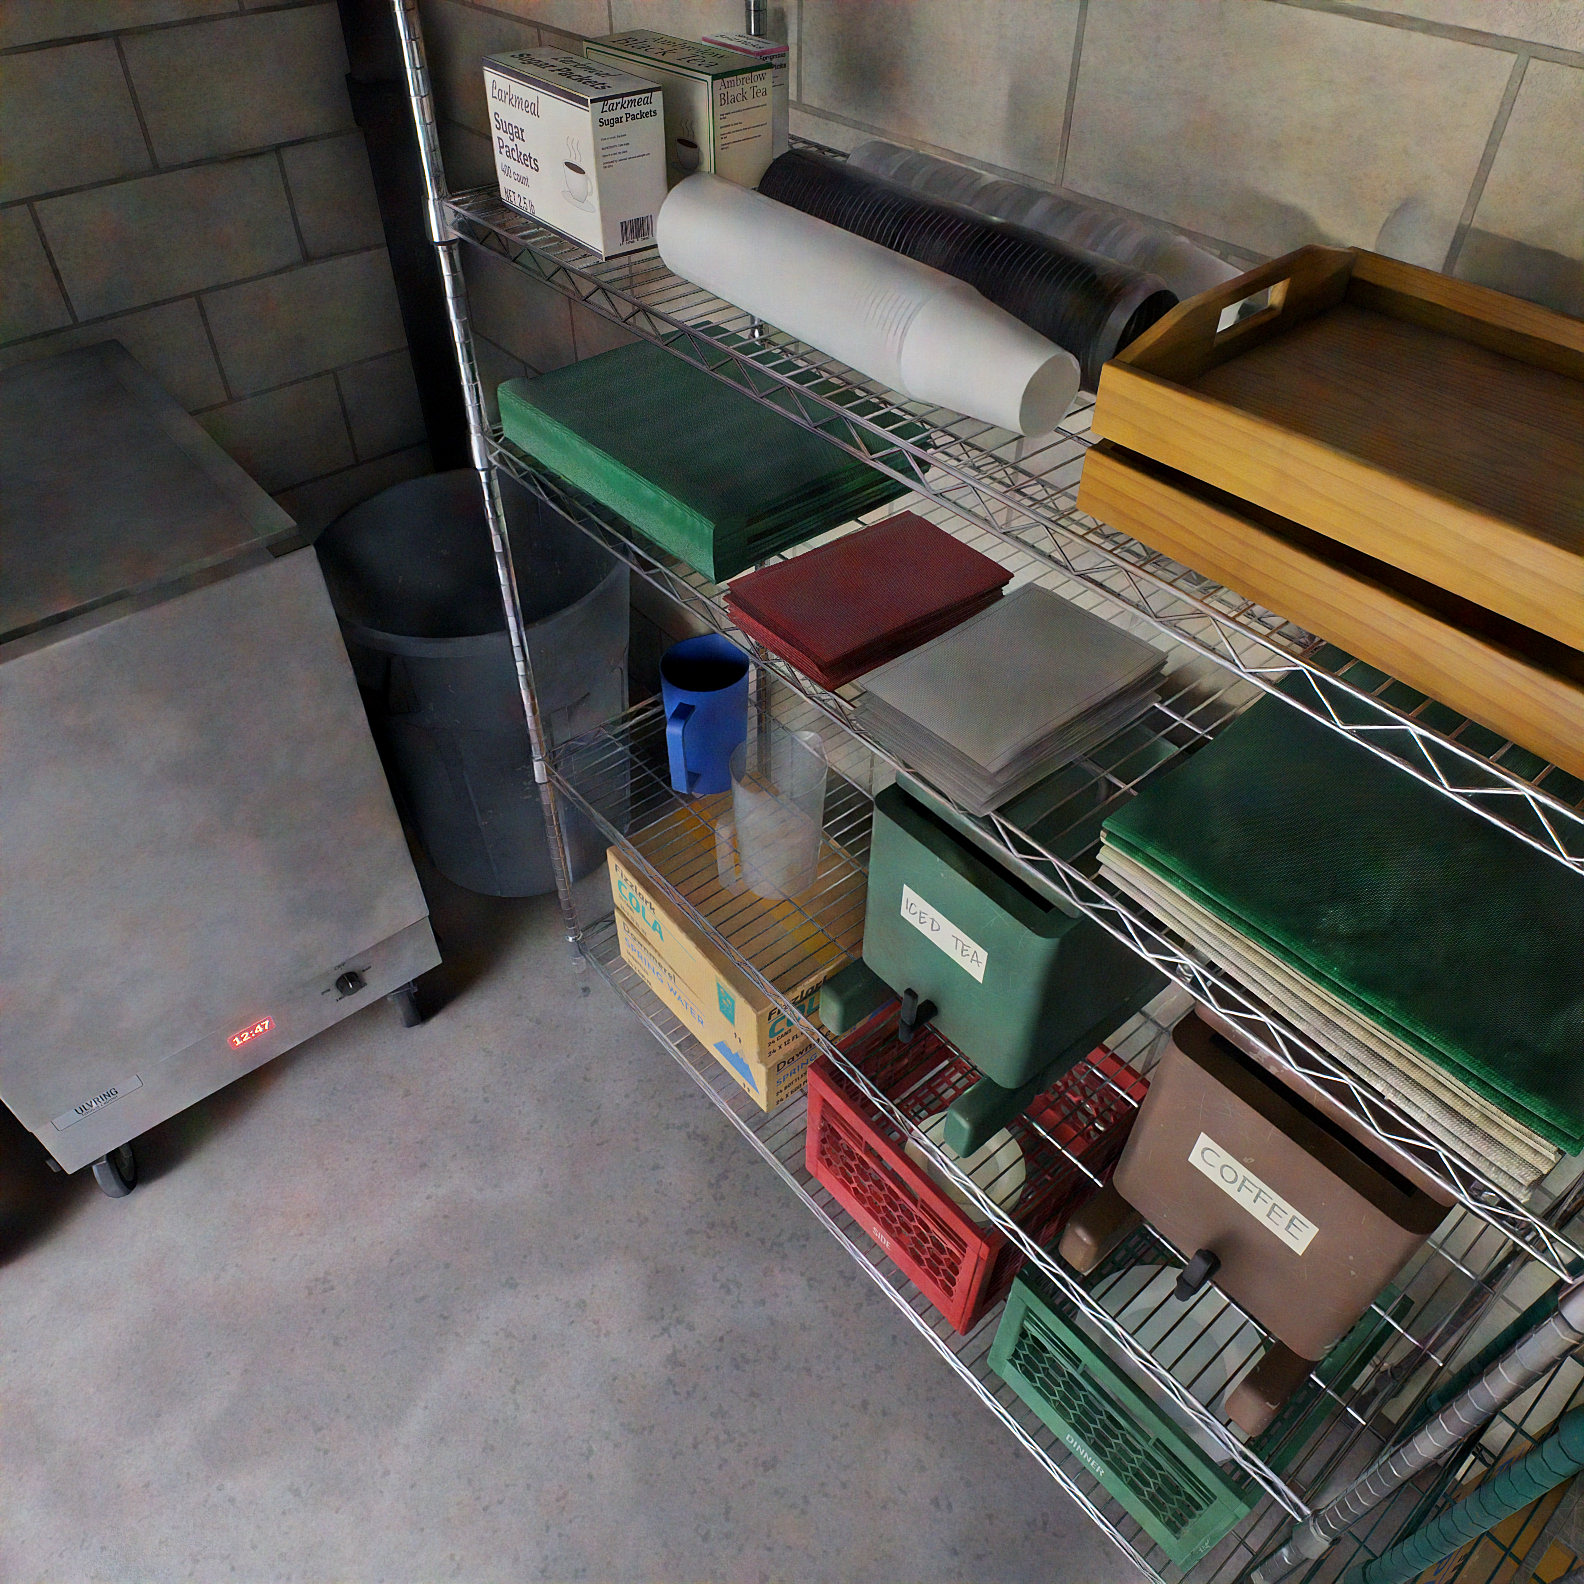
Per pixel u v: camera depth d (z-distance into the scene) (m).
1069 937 1.113
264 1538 1.529
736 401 1.317
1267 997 0.805
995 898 1.129
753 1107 2.016
